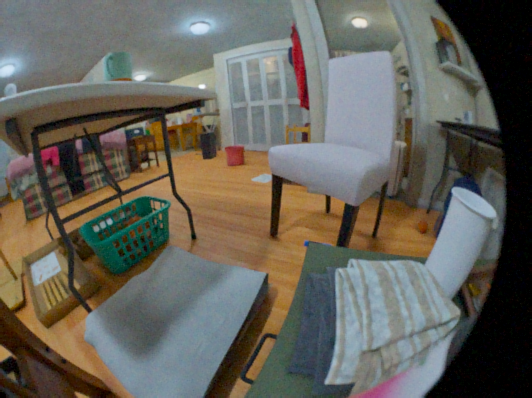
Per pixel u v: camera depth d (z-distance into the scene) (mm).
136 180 2386
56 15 675
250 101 3249
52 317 397
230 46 2807
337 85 723
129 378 220
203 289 471
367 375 63
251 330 458
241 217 1171
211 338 338
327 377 87
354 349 96
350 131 704
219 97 3539
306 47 978
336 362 94
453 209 88
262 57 2744
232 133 3686
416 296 92
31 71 1371
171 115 5414
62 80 2329
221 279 522
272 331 440
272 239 910
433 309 60
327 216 1028
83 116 429
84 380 174
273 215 878
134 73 3519
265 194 1482
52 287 549
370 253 261
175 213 1319
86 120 439
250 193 1537
